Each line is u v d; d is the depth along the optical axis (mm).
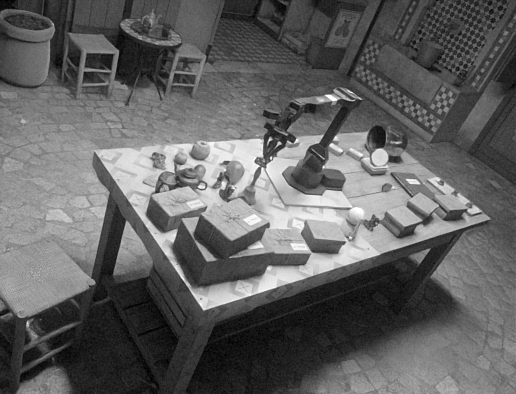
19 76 3600
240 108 4621
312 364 2524
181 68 4906
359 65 5993
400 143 2730
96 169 2005
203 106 4409
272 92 5165
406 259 3534
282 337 2604
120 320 2367
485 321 3261
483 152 5456
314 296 2618
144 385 2144
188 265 1638
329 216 2166
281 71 5745
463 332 3103
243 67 5464
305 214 2119
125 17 4139
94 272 2344
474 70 5328
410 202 2363
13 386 1915
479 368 2894
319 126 4867
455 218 2517
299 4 6415
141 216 1774
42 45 3570
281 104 4996
